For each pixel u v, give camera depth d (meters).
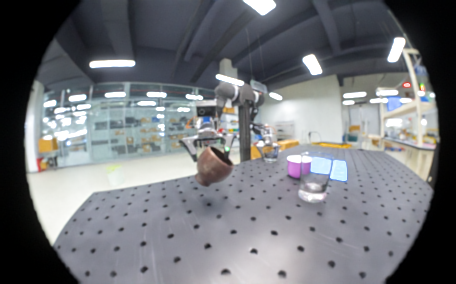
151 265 0.077
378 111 4.018
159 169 2.557
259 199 0.248
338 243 0.087
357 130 3.487
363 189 0.180
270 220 0.174
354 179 0.243
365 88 4.540
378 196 0.132
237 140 3.907
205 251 0.116
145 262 0.078
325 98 4.450
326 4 1.094
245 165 0.535
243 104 0.680
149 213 0.182
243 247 0.123
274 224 0.162
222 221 0.181
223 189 0.309
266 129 0.694
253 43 4.067
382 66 1.501
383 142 1.012
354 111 5.590
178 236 0.138
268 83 5.588
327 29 1.984
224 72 5.385
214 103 0.330
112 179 1.382
